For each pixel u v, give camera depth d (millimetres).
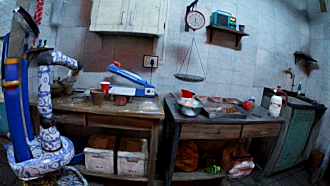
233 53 1719
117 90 1380
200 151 1856
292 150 1465
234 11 1615
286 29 1712
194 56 1689
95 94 1152
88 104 1194
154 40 1494
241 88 1816
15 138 616
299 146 1476
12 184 885
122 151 1374
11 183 886
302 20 1700
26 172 632
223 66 1740
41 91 762
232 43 1694
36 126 1129
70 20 1474
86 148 1320
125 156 1317
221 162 1704
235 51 1717
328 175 1096
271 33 1707
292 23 1699
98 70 1627
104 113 1134
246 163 1501
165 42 1619
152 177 1321
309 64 1776
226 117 1247
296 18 1687
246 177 1581
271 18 1663
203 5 1577
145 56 1601
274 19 1669
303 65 1858
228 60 1731
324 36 1408
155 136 1237
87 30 1525
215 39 1669
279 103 1316
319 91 1636
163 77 1707
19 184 939
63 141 971
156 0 1270
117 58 1621
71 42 1530
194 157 1456
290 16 1674
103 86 1425
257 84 1829
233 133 1250
